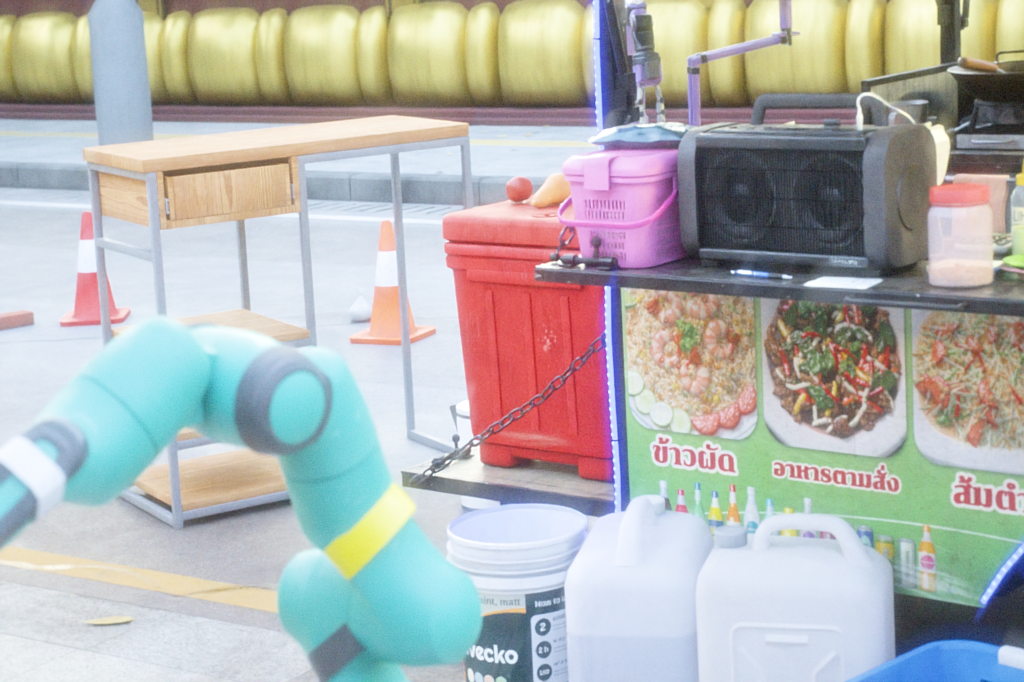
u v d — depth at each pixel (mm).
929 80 5530
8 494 1940
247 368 2113
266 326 6304
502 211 4929
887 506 4197
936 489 4123
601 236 4189
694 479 4476
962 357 4044
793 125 4111
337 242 11458
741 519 4418
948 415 4082
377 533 2274
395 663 2350
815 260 3958
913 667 4002
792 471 4321
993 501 4052
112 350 2079
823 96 4059
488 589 4411
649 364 4501
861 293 3803
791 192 3988
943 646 4060
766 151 3989
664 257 4192
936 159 3993
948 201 3732
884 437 4176
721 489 4437
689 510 4497
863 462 4214
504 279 4845
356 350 8487
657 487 4539
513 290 4848
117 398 2049
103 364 2067
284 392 2103
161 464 6550
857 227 3912
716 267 4123
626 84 4434
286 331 6207
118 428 2036
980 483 4063
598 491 4749
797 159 3950
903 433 4148
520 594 4396
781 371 4299
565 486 4807
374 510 2277
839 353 4209
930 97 5541
